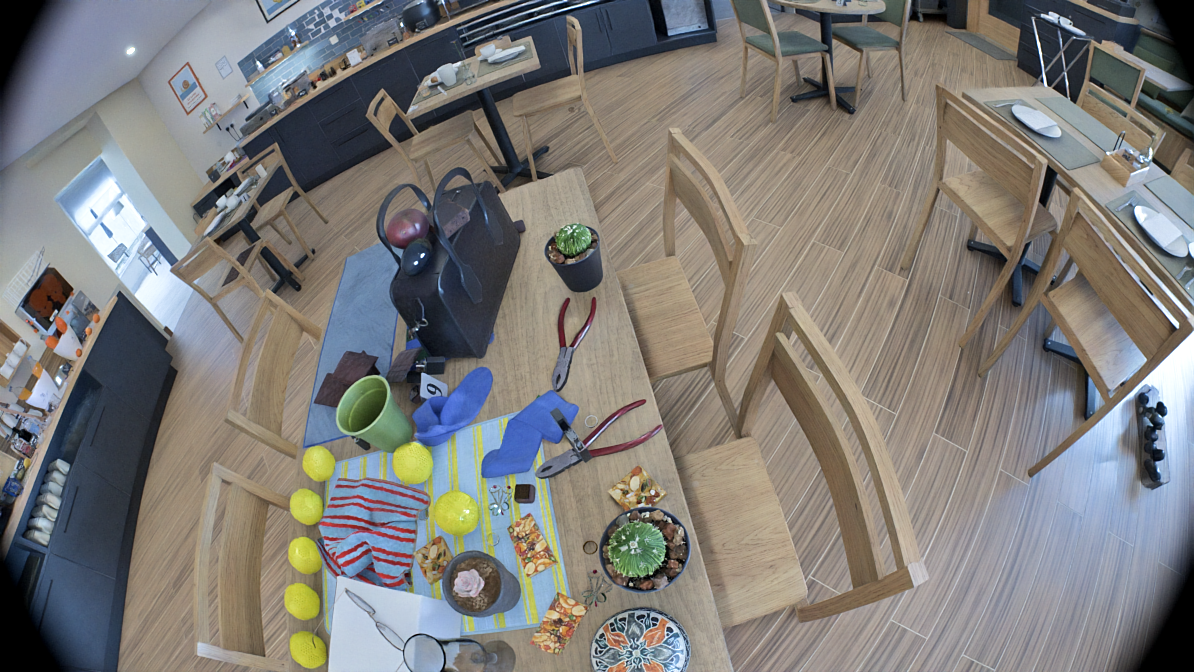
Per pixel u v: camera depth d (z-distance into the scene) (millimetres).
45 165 1602
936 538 968
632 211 2198
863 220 1802
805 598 678
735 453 891
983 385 1189
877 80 2621
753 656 944
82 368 1569
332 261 2734
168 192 3235
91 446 1502
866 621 901
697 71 3165
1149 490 630
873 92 2511
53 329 1546
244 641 555
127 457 1813
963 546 914
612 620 454
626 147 2607
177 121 3162
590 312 822
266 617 1244
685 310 1154
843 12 1777
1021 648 618
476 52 2249
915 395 1268
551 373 770
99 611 1068
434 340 785
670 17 3395
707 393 1503
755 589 708
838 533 1094
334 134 3462
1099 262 575
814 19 3659
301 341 2283
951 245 1584
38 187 1451
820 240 1792
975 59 2730
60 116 1459
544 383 761
